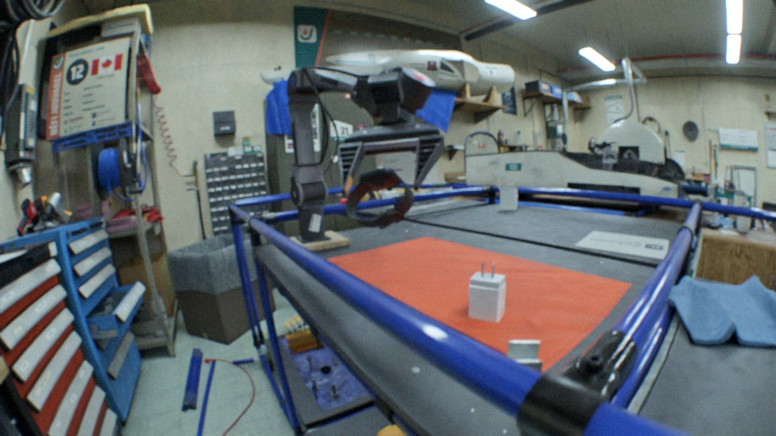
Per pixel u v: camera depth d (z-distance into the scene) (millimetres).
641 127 1478
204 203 2653
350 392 1278
